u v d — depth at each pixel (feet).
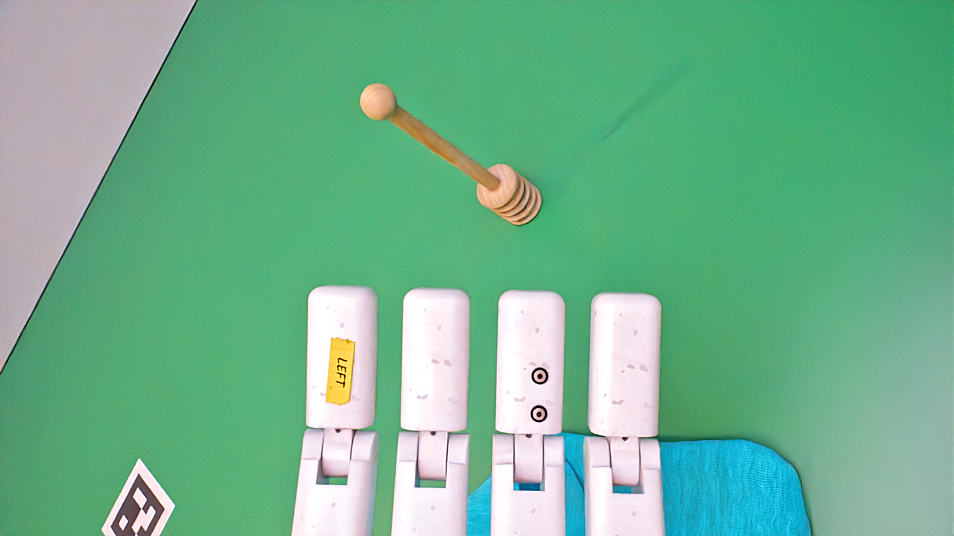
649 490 0.455
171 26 1.767
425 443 0.473
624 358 0.461
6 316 1.756
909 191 0.773
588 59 1.062
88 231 1.757
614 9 1.062
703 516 0.771
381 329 1.137
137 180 1.695
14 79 1.570
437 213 1.141
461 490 0.458
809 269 0.807
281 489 1.158
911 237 0.760
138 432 1.413
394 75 1.293
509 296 0.466
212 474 1.259
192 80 1.686
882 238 0.775
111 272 1.642
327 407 0.466
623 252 0.941
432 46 1.259
